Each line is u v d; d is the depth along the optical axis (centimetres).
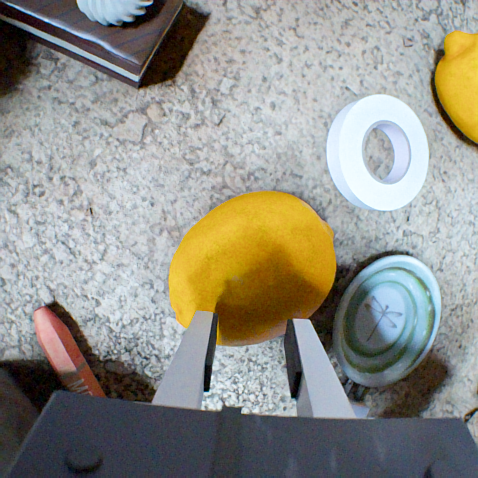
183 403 9.4
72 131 18.9
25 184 18.6
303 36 21.7
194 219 21.8
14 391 18.6
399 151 24.6
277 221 16.7
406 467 5.7
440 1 24.3
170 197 21.2
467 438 6.2
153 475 5.3
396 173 24.5
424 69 24.8
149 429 6.1
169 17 15.7
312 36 21.9
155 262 21.5
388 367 26.5
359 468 5.7
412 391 29.9
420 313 26.9
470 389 31.4
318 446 6.1
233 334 17.2
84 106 18.8
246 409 25.2
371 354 26.4
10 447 15.0
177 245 21.7
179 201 21.4
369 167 24.4
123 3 13.3
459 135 26.9
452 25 25.0
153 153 20.4
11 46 16.8
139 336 22.1
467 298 30.2
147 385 22.7
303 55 21.9
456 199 27.8
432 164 26.4
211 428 6.3
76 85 18.5
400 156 24.6
